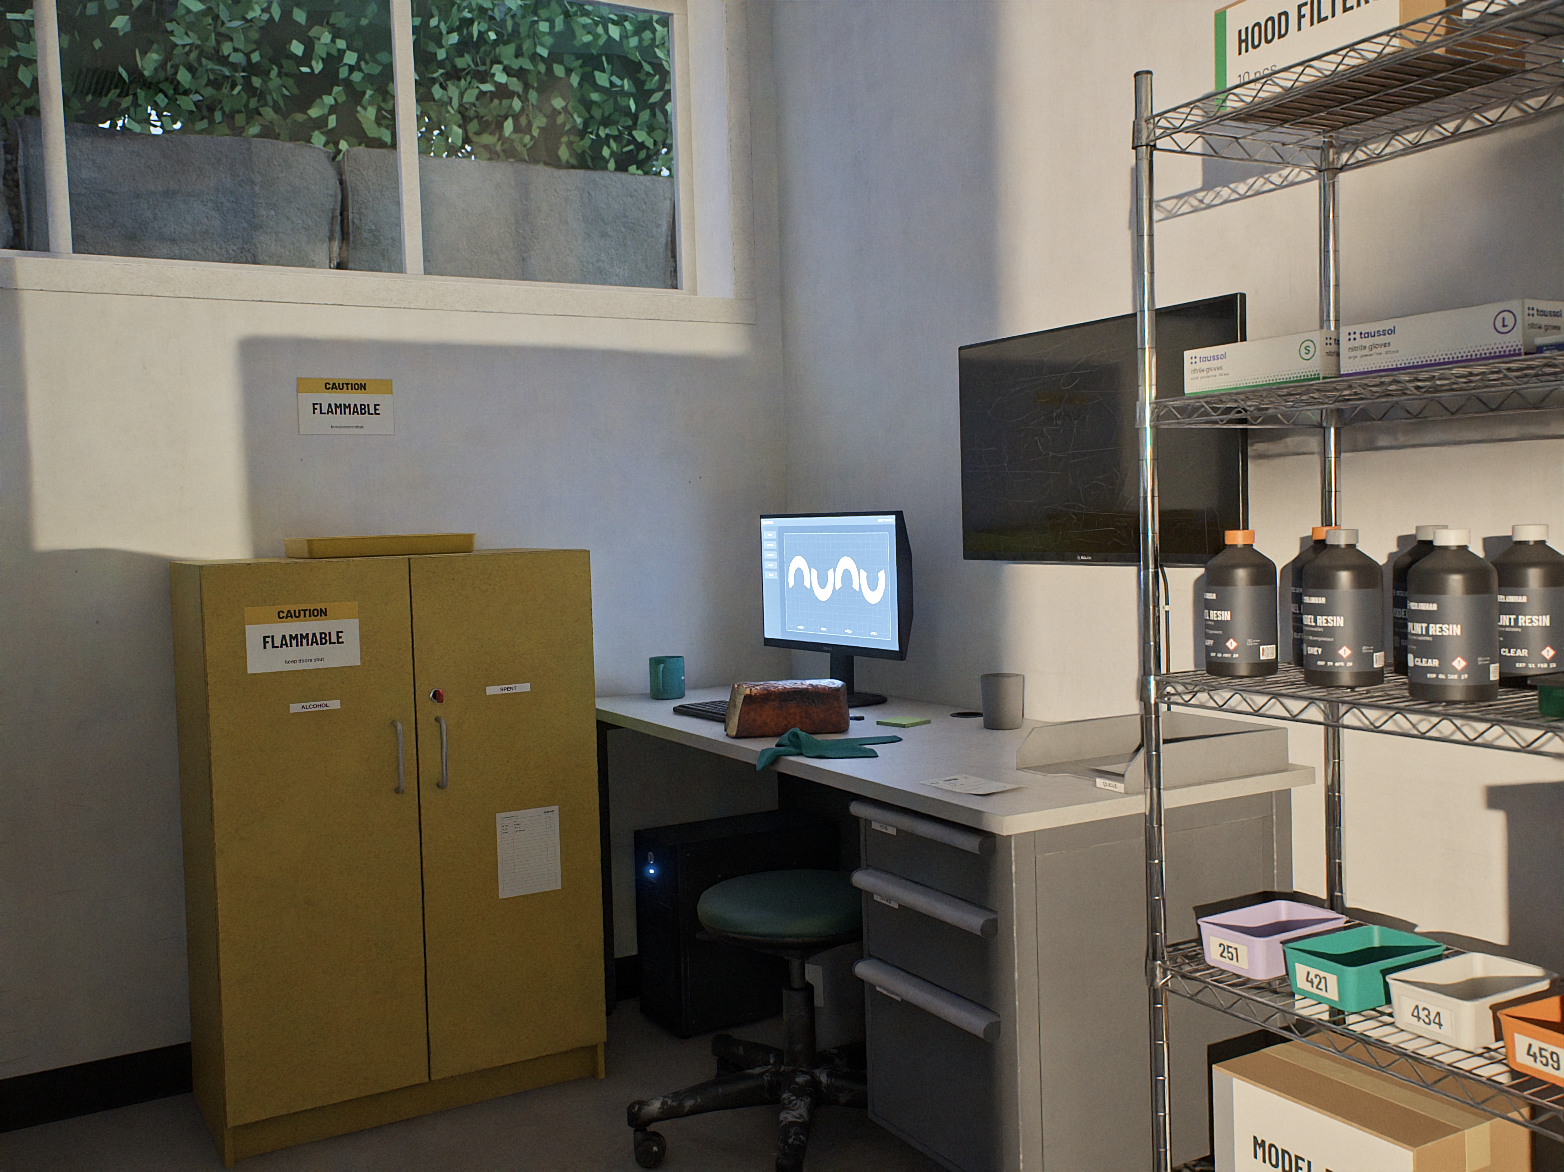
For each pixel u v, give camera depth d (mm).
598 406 3441
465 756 2842
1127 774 2101
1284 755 2258
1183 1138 2211
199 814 2763
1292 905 2097
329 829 2718
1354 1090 1952
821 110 3462
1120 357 2493
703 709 3033
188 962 3007
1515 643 1768
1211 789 2166
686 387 3553
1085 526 2591
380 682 2757
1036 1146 2045
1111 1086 2138
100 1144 2798
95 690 2929
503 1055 2899
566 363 3399
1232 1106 2023
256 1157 2712
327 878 2719
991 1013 2098
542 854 2926
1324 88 1867
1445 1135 1812
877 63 3247
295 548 2883
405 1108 2856
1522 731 1984
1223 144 2389
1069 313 2733
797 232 3587
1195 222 2449
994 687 2739
